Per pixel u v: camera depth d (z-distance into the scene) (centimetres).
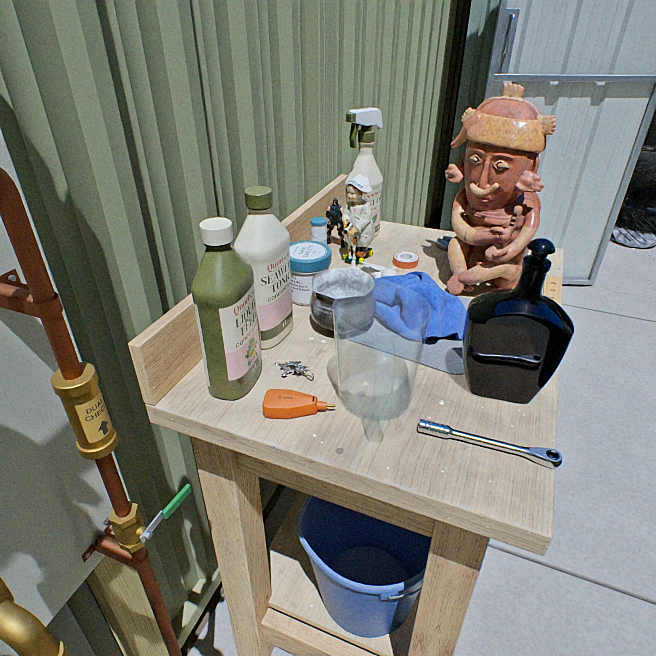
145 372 63.3
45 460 59.7
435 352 76.2
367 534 116.4
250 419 64.6
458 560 66.9
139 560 68.5
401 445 61.0
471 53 236.9
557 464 57.5
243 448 63.7
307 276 83.6
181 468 102.5
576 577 135.4
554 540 144.3
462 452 60.2
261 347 76.6
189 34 75.9
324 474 60.1
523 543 53.1
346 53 138.5
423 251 106.3
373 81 159.0
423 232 114.6
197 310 60.2
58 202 63.7
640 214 313.3
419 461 59.0
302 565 114.9
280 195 120.9
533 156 79.0
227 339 61.7
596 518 150.4
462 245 89.1
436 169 298.8
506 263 85.3
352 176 102.9
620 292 262.5
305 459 60.0
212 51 85.6
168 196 82.6
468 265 95.5
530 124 76.7
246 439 62.5
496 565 138.0
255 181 104.4
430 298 77.4
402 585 85.5
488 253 83.6
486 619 126.1
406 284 81.9
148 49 72.2
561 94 217.4
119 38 66.7
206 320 60.5
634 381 203.1
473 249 92.3
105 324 75.8
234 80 93.3
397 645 101.1
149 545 100.9
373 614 93.5
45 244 63.3
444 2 235.1
